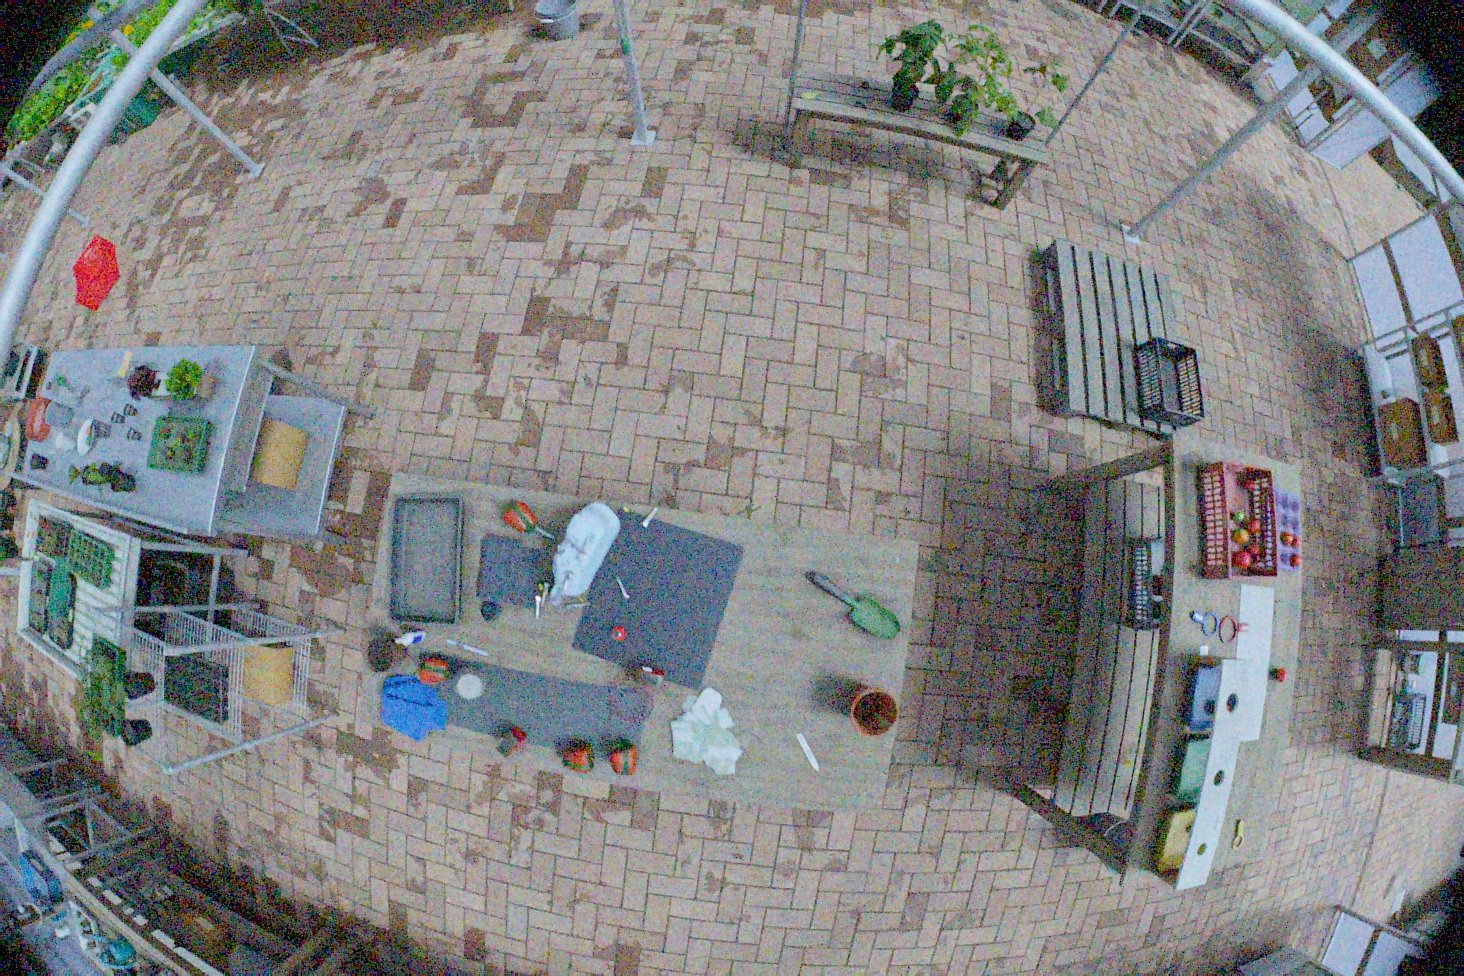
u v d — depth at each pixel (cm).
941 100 181.1
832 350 232.9
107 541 150.4
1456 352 141.9
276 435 183.8
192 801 200.4
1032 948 191.9
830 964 193.8
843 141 250.9
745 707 135.2
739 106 254.8
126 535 143.9
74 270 232.6
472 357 233.8
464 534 141.8
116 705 110.8
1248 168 259.3
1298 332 238.7
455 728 134.1
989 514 222.4
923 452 226.3
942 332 234.5
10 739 184.2
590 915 197.9
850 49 263.3
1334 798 194.1
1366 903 175.7
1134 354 233.9
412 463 226.7
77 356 149.1
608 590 139.4
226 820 199.9
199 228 252.6
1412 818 183.5
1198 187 253.3
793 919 197.6
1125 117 260.6
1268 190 257.0
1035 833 201.5
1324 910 180.0
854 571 140.0
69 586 142.0
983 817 203.3
